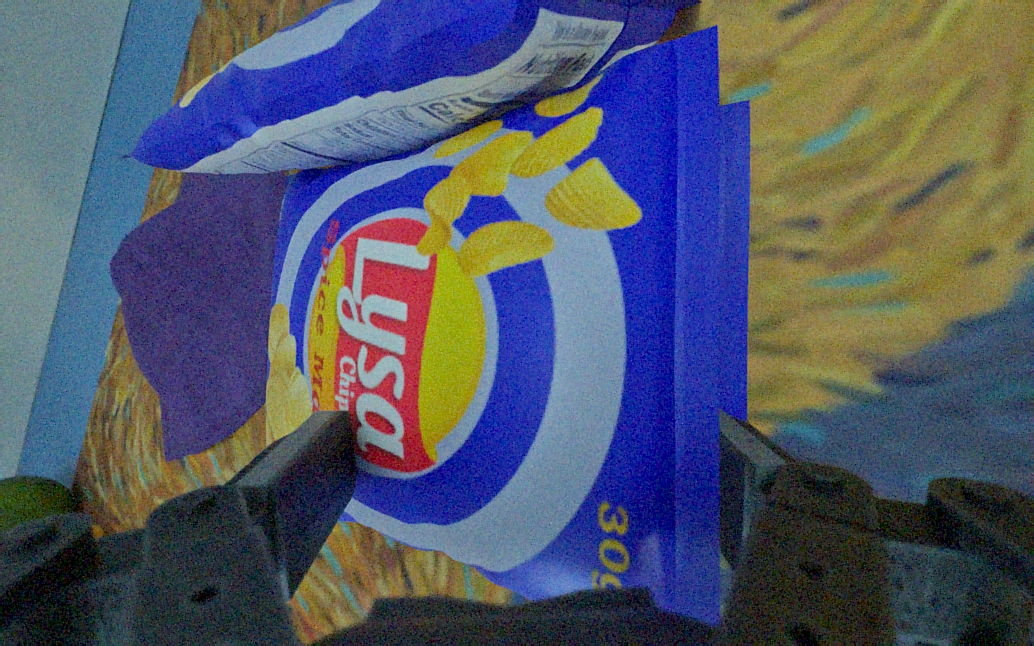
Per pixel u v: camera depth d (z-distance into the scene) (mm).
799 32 150
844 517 61
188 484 330
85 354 440
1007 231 123
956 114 129
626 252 90
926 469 128
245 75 126
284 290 146
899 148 135
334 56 107
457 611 51
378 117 118
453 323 101
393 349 109
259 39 312
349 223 126
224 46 335
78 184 456
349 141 130
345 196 133
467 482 98
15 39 387
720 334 135
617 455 88
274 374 148
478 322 98
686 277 93
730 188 134
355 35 101
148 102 398
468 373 98
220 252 291
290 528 82
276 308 150
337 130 124
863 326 137
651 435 89
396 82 98
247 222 292
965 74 128
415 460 105
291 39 117
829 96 144
